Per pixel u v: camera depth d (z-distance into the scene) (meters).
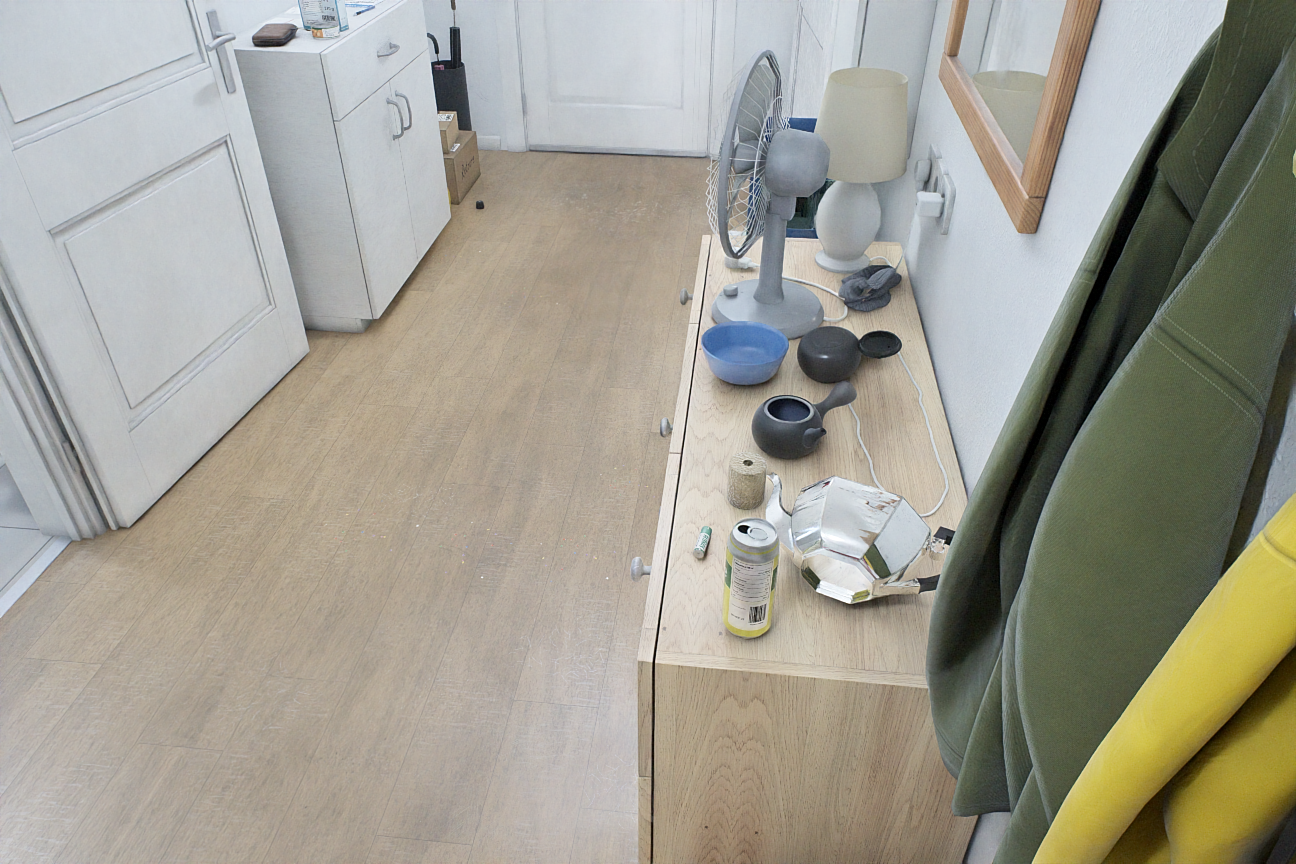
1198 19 0.748
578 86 4.755
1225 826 0.463
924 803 1.143
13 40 2.004
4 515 2.561
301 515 2.558
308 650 2.169
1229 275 0.506
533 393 3.057
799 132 1.512
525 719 2.011
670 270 3.805
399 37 3.375
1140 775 0.447
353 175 3.054
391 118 3.345
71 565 2.402
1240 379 0.529
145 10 2.348
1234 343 0.521
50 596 2.314
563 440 2.843
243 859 1.761
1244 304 0.511
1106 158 0.911
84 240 2.246
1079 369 0.627
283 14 3.218
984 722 0.824
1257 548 0.395
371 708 2.036
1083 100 0.986
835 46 2.316
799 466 1.344
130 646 2.182
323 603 2.290
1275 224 0.492
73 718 2.021
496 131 4.936
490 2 4.567
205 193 2.640
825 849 1.225
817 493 1.112
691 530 1.231
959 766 0.969
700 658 1.055
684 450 1.376
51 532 2.485
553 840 1.787
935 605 0.800
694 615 1.108
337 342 3.325
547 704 2.043
